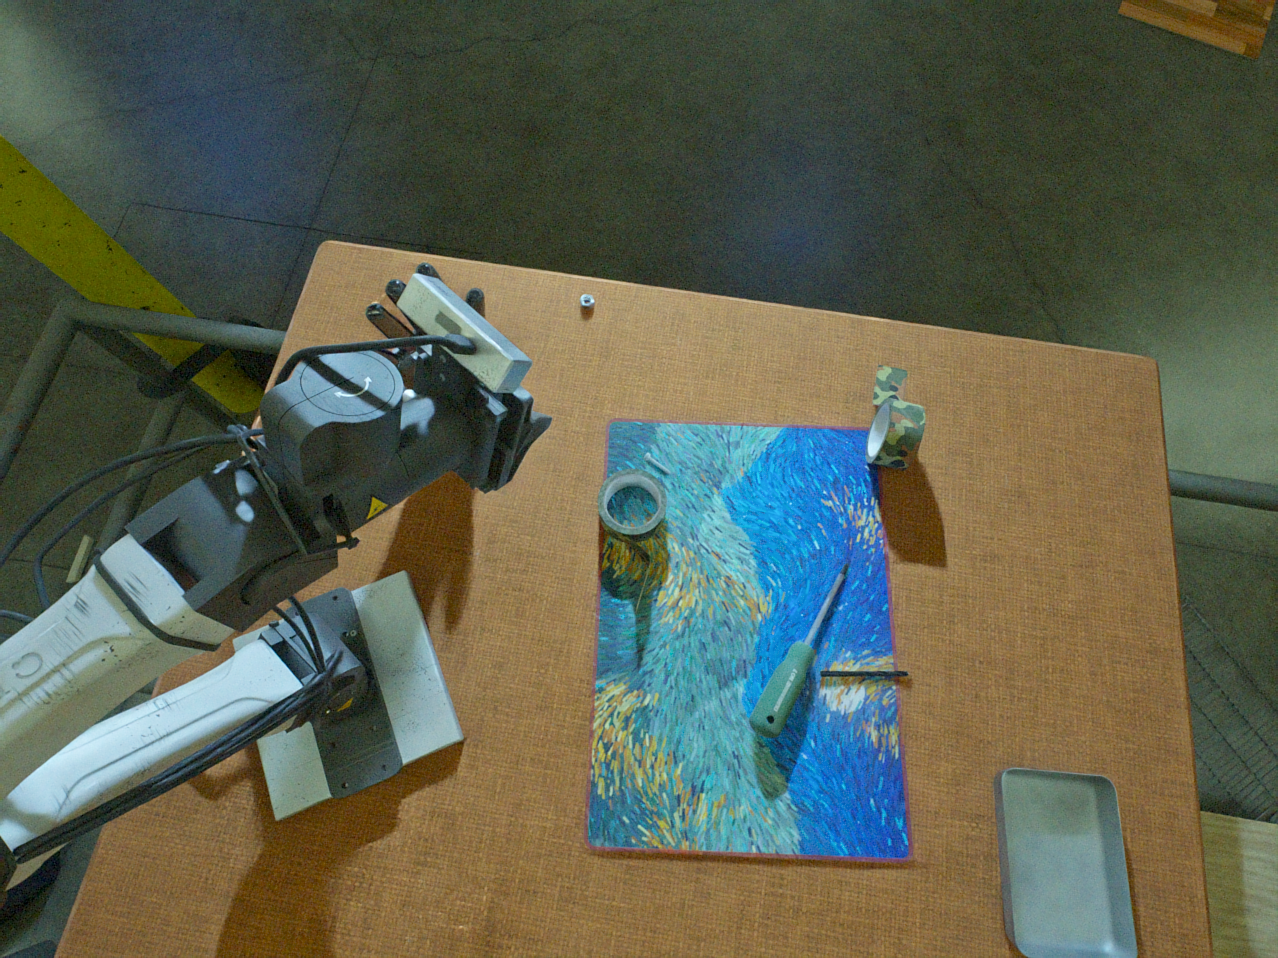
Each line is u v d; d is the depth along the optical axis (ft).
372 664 2.344
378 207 6.600
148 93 7.045
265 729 1.663
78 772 1.426
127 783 1.491
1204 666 5.253
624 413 2.726
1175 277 6.390
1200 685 5.213
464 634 2.445
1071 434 2.706
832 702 2.367
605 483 2.488
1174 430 5.891
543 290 2.907
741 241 6.495
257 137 6.868
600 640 2.430
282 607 2.473
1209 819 2.710
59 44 7.256
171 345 4.882
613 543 2.544
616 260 6.419
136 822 2.246
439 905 2.174
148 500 5.643
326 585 2.499
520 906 2.174
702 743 2.322
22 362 6.045
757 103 7.043
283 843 2.228
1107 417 2.730
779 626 2.449
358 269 2.936
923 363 2.804
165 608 1.185
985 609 2.483
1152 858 2.227
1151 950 2.144
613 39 7.319
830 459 2.655
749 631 2.443
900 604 2.487
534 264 6.400
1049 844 2.236
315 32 7.330
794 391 2.760
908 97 7.079
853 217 6.590
